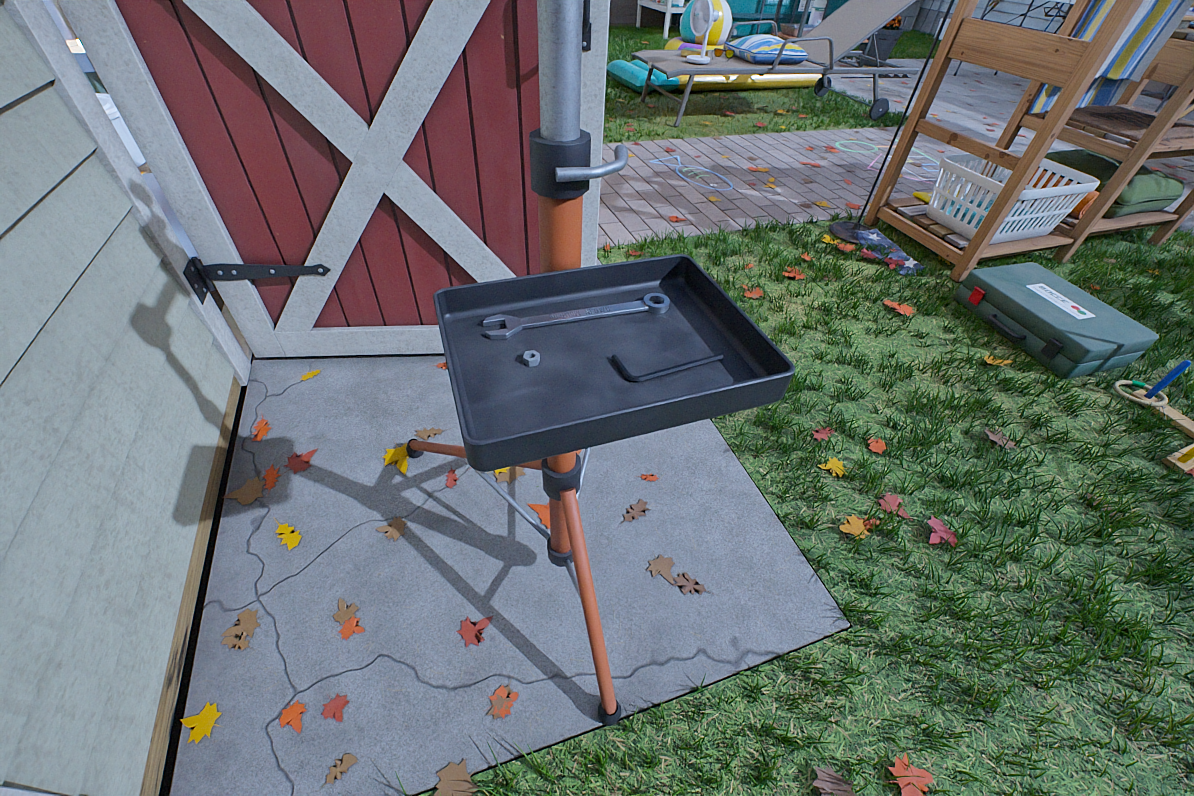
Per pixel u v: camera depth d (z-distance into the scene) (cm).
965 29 163.2
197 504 98.0
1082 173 183.7
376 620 90.5
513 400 38.9
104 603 68.9
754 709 82.3
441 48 89.8
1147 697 84.3
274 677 82.8
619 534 105.1
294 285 125.6
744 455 122.0
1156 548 106.0
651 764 75.7
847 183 253.8
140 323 92.7
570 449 35.3
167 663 79.5
